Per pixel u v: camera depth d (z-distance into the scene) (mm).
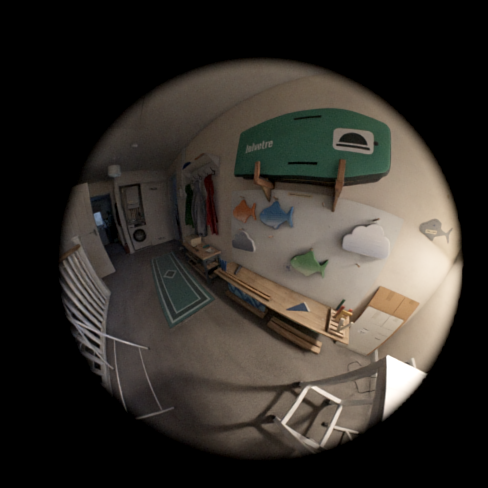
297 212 723
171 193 2373
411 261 339
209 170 1069
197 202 1290
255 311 1145
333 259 687
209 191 1092
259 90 331
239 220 1076
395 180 272
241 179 901
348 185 431
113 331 472
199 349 719
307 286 896
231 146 789
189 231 2081
